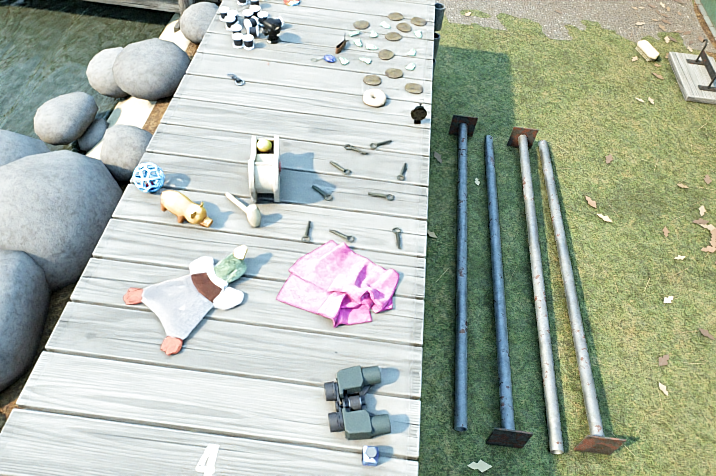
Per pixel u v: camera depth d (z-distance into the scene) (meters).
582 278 2.307
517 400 1.951
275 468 1.234
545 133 2.880
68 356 1.364
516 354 2.064
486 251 2.362
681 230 2.516
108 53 3.183
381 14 2.464
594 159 2.779
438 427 1.872
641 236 2.477
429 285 2.232
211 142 1.874
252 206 1.619
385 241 1.660
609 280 2.310
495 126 2.888
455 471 1.785
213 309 1.475
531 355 2.066
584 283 2.292
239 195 1.738
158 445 1.247
